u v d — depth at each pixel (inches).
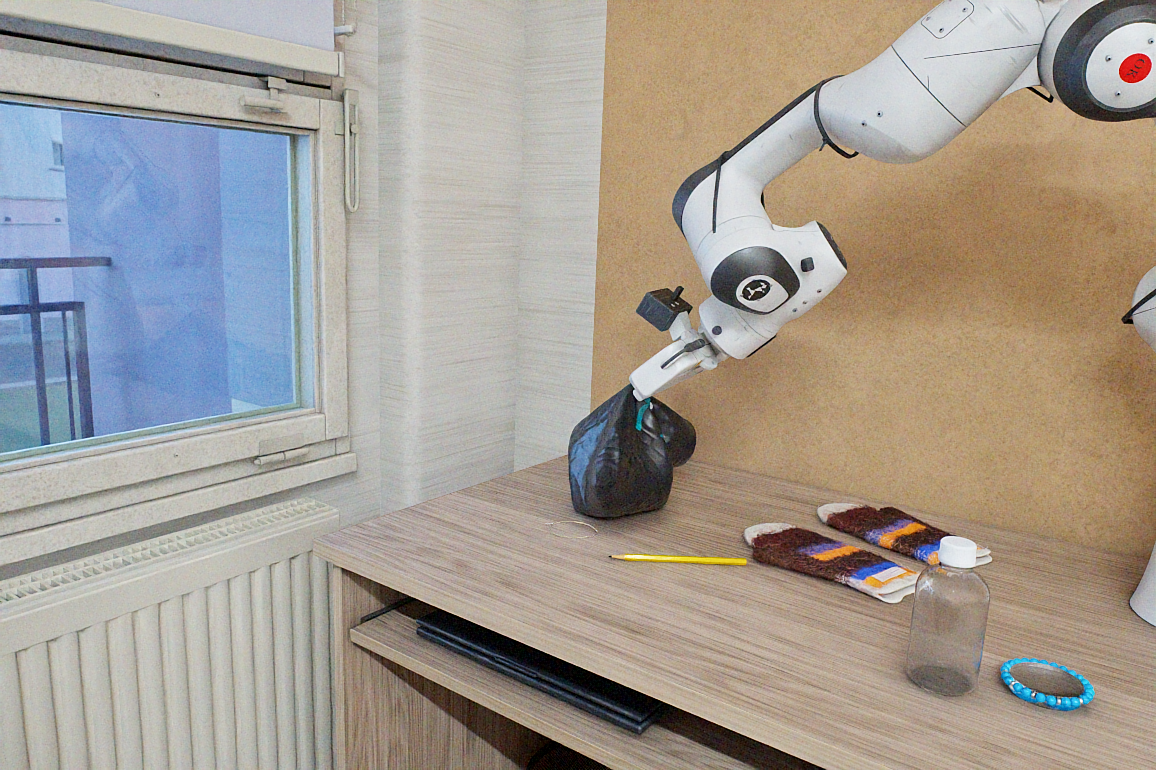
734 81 52.95
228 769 47.80
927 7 45.82
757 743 33.78
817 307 51.70
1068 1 29.90
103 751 41.70
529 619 33.67
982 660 31.74
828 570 38.34
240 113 46.67
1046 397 44.89
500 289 63.95
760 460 55.32
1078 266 43.23
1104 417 43.41
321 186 51.68
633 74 57.14
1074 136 42.57
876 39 47.61
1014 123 44.09
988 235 45.54
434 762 49.04
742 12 52.05
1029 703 28.91
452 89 57.12
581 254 61.67
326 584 51.68
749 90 52.45
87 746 41.33
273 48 45.70
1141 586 36.45
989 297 45.91
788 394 53.56
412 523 43.53
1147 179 41.00
